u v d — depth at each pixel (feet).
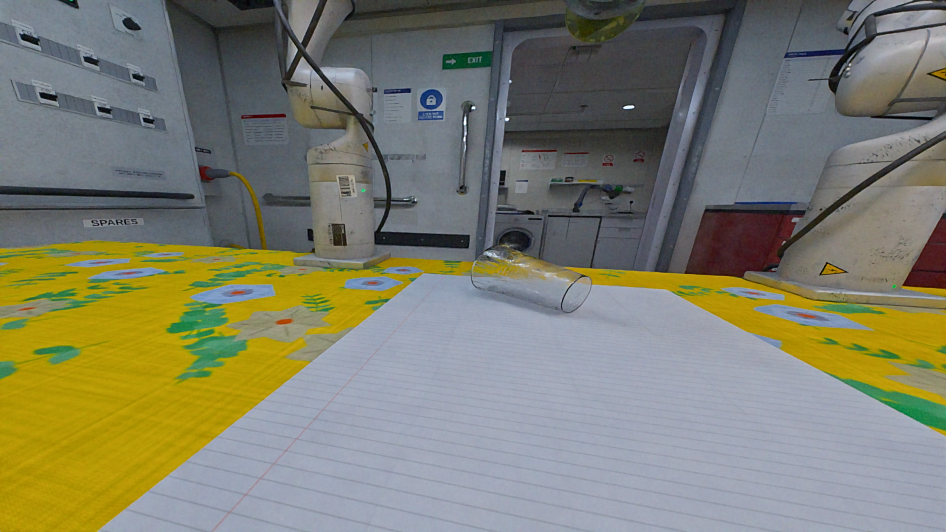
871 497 0.355
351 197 1.482
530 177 13.863
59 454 0.391
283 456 0.394
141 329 0.770
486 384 0.563
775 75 4.551
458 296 1.104
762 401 0.530
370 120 1.473
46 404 0.485
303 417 0.467
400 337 0.754
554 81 8.034
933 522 0.327
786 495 0.355
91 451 0.397
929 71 0.962
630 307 1.022
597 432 0.448
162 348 0.675
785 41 4.418
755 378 0.603
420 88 5.540
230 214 6.718
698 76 4.713
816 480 0.376
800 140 4.722
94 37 2.987
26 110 2.620
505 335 0.779
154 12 3.448
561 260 12.840
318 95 1.328
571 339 0.763
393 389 0.542
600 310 0.985
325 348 0.691
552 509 0.333
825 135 4.646
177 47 5.327
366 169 1.503
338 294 1.100
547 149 13.383
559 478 0.371
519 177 13.955
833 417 0.492
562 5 4.687
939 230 3.453
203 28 5.725
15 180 2.602
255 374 0.581
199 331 0.766
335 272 1.447
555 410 0.495
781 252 1.368
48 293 1.041
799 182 4.882
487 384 0.563
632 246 12.137
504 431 0.446
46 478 0.357
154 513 0.319
